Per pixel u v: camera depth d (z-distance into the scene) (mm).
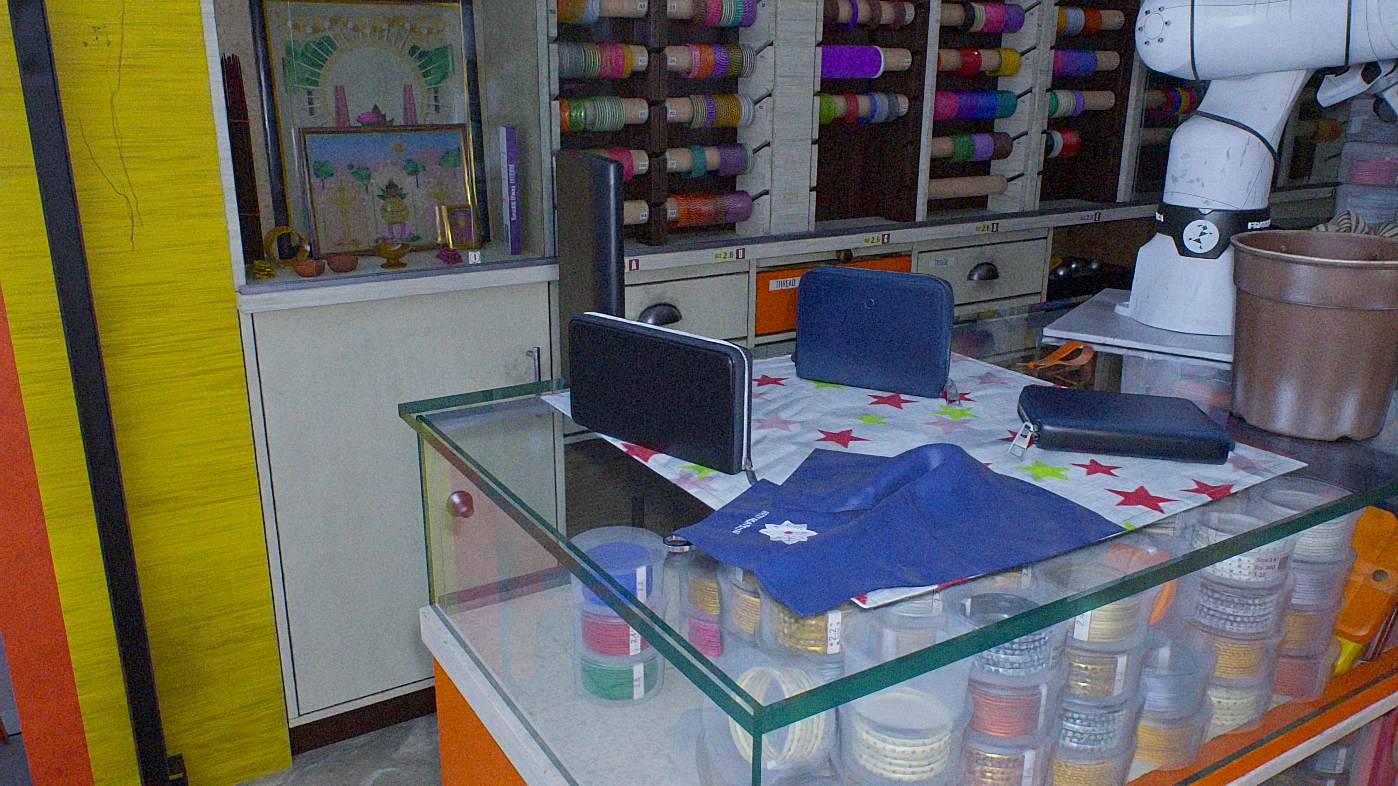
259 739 1969
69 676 1768
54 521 1696
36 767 1777
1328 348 893
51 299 1616
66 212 1594
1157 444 847
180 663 1858
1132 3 2724
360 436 1921
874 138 2552
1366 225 1619
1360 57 1060
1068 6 2642
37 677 1742
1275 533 756
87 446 1690
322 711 2019
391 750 2065
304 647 1968
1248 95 1207
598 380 906
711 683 565
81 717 1794
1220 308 1228
